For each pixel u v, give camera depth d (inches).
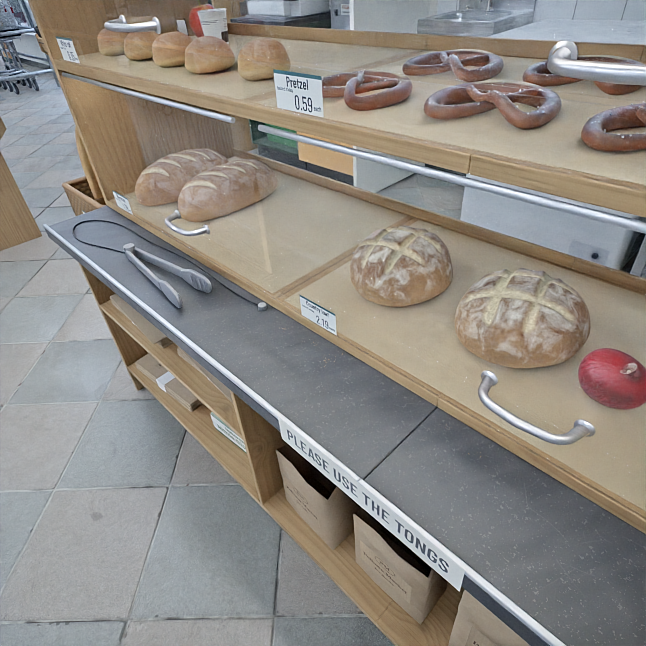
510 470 22.78
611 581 18.70
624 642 17.11
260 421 38.62
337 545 40.86
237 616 41.44
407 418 25.66
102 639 40.72
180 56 34.84
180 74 33.20
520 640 26.73
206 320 33.86
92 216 49.42
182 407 54.78
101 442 57.49
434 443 24.27
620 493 20.68
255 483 42.47
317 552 40.57
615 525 20.41
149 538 47.48
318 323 31.00
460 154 17.68
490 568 19.32
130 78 33.56
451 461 23.37
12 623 42.32
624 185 14.40
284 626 40.52
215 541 46.77
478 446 23.97
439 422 25.31
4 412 62.52
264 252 39.51
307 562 44.59
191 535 47.42
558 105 19.40
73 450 56.83
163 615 41.84
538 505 21.31
